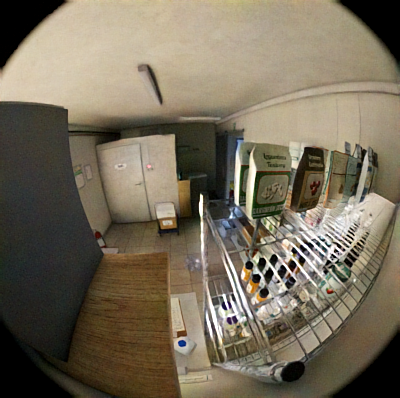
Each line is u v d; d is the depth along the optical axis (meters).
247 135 2.494
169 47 0.518
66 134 0.133
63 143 0.130
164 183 3.238
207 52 0.609
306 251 0.582
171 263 2.224
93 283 0.165
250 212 0.308
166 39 0.428
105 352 0.063
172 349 0.096
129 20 0.190
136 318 0.128
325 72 0.456
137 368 0.057
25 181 0.064
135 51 0.479
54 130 0.104
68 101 0.753
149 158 2.932
